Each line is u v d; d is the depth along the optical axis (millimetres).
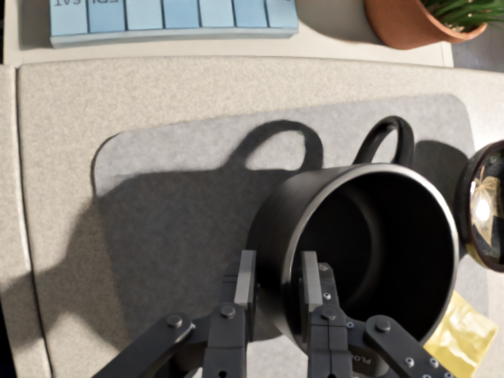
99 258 191
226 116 211
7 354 755
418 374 100
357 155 212
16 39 260
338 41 346
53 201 183
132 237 194
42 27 266
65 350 185
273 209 179
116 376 103
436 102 257
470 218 216
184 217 203
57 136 184
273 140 218
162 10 295
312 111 225
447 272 178
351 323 126
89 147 189
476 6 250
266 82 218
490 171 255
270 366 219
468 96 270
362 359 120
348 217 226
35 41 264
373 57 359
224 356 105
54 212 184
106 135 191
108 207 190
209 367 101
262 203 200
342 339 115
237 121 211
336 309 128
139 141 195
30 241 181
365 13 352
